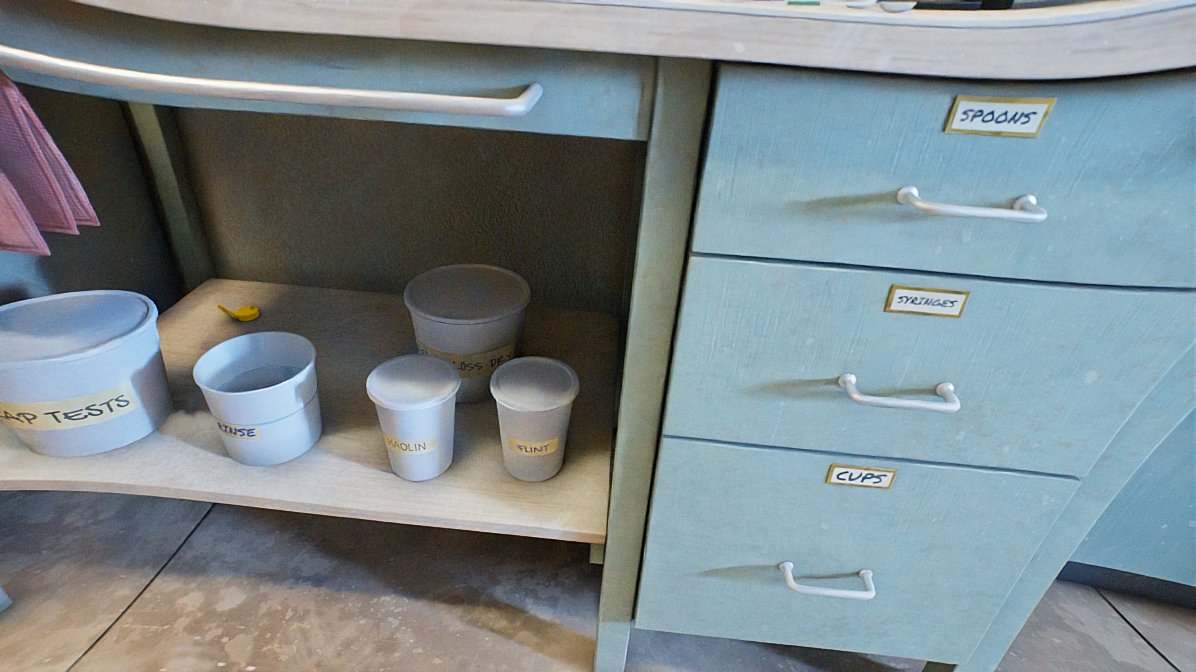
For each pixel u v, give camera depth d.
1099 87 0.477
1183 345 0.576
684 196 0.559
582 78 0.521
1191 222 0.523
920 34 0.440
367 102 0.462
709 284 0.584
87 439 0.866
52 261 1.085
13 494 1.200
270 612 1.003
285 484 0.852
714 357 0.624
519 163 1.200
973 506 0.692
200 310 1.234
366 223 1.291
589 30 0.457
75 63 0.471
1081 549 1.040
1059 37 0.437
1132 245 0.534
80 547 1.098
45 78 0.563
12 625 0.995
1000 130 0.493
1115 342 0.579
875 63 0.451
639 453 0.715
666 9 0.446
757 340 0.610
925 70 0.451
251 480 0.855
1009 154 0.503
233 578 1.052
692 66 0.505
